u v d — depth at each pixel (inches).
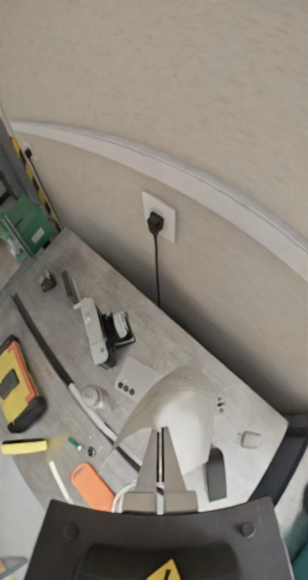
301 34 2.38
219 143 8.46
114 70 8.86
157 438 4.62
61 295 23.67
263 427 15.14
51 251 26.77
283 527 9.27
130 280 34.28
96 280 23.79
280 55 3.60
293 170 6.44
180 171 10.68
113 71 8.96
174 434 6.27
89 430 17.35
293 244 7.98
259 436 14.45
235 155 8.27
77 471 15.74
